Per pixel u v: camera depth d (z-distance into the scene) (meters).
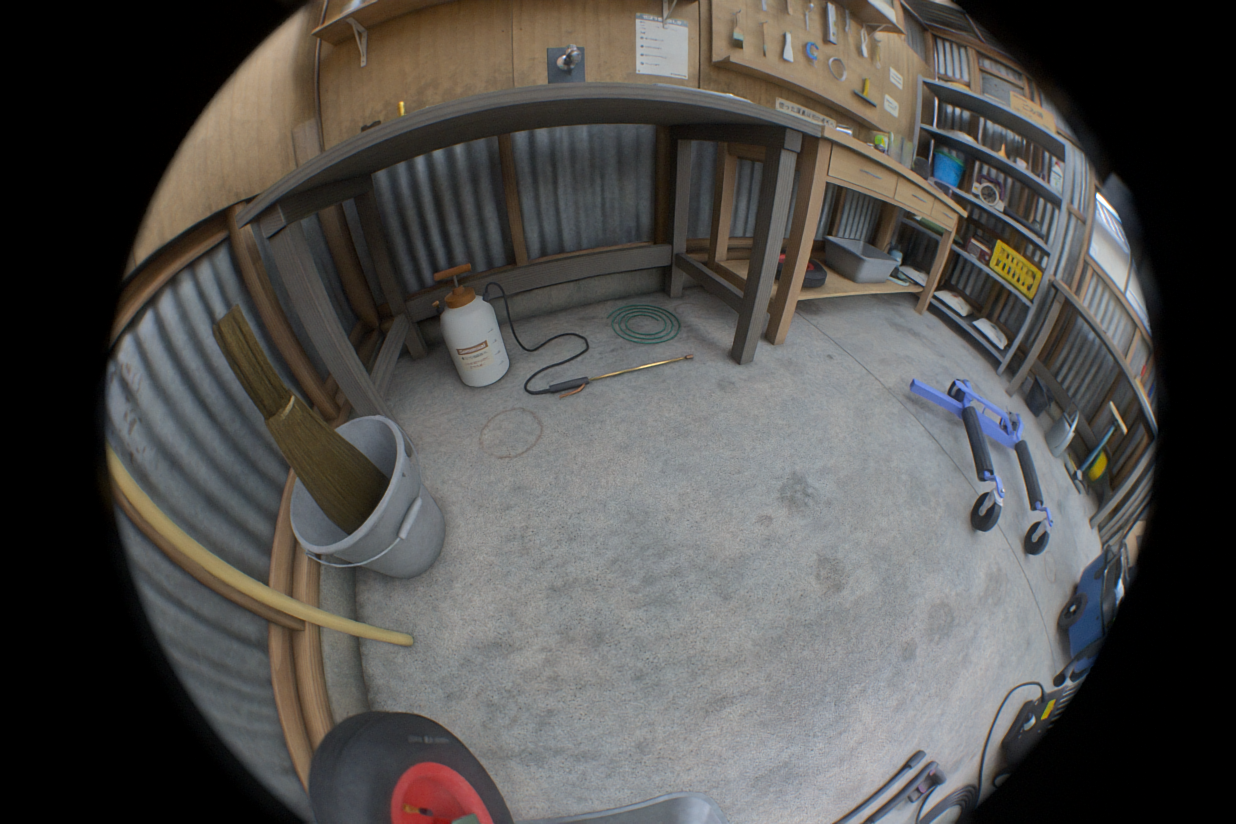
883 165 0.672
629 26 0.531
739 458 0.795
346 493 0.412
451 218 0.952
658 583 0.586
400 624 0.478
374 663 0.398
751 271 0.843
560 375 1.025
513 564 0.608
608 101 0.403
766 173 0.626
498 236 1.088
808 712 0.364
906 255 1.867
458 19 0.325
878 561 0.566
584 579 0.592
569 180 1.029
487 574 0.587
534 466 0.784
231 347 0.180
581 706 0.412
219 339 0.161
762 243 0.756
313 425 0.357
